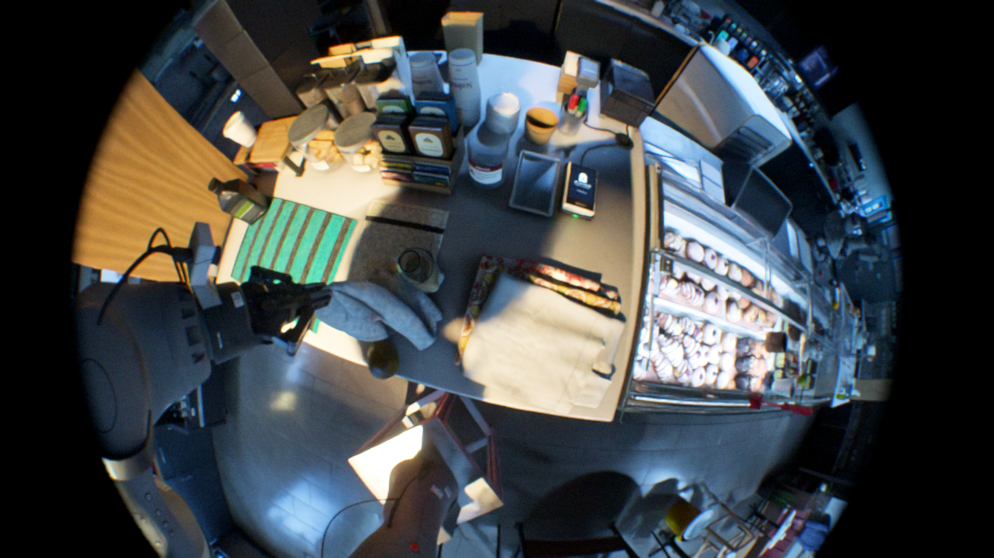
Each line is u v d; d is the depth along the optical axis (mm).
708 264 802
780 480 986
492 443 1111
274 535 1126
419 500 508
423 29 1825
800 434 1232
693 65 665
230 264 581
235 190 439
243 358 1374
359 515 1246
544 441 1349
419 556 308
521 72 673
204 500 761
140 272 208
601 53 1276
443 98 408
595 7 878
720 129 706
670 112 1015
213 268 552
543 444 1347
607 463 1324
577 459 1331
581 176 580
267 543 1086
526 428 1360
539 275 572
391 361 489
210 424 1036
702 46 542
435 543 376
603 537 1100
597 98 663
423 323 558
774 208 589
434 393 1249
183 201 336
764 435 1291
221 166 454
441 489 595
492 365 534
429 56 430
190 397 873
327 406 1355
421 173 550
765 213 626
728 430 1325
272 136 506
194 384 105
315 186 612
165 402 69
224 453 1235
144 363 51
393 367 492
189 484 660
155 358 64
